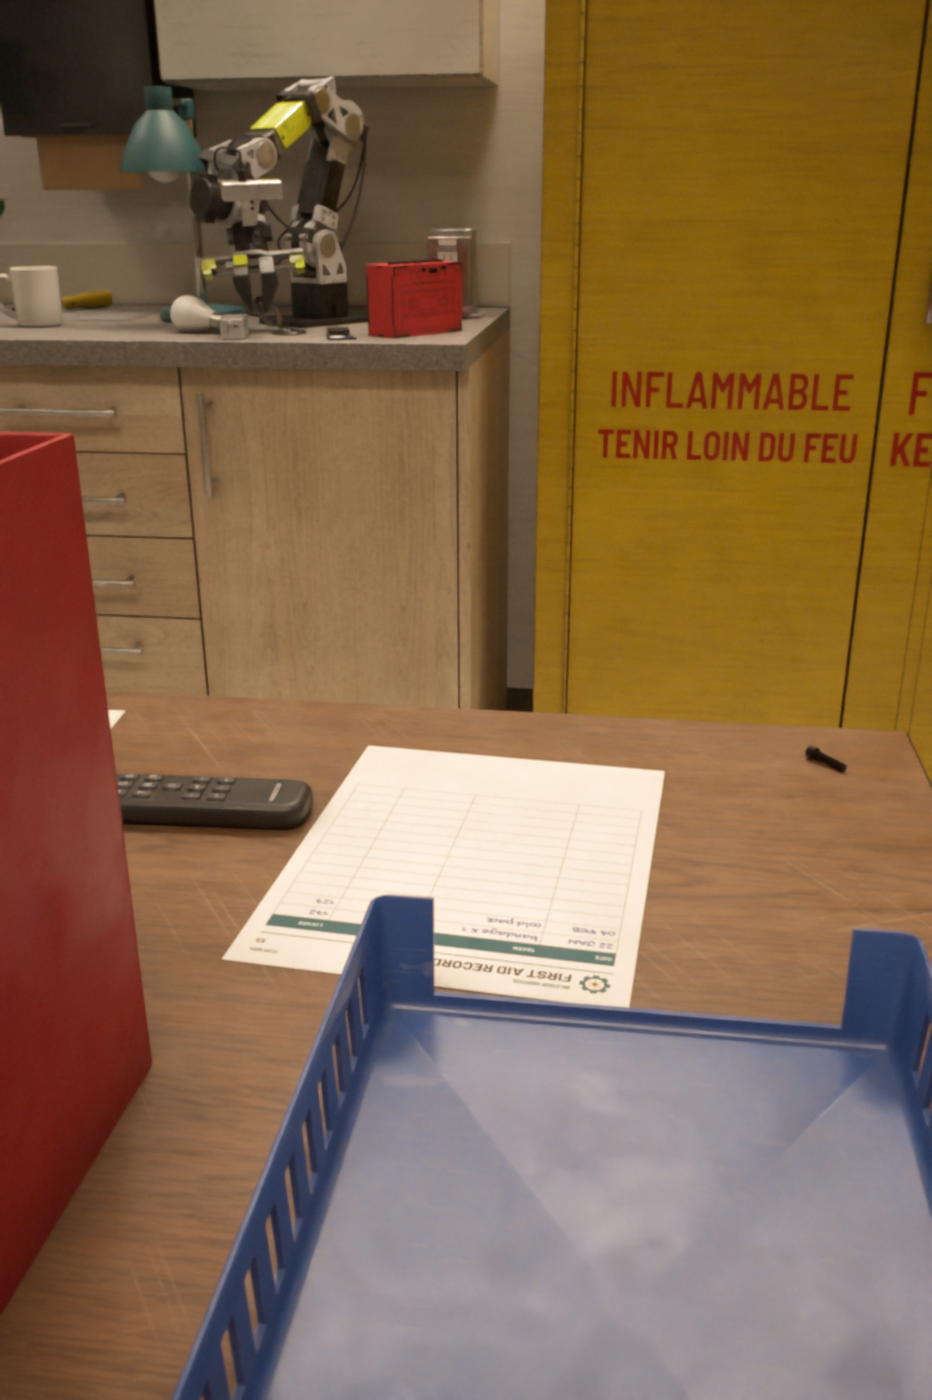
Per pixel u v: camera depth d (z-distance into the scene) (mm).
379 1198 500
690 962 658
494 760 889
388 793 841
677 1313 448
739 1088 560
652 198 1910
